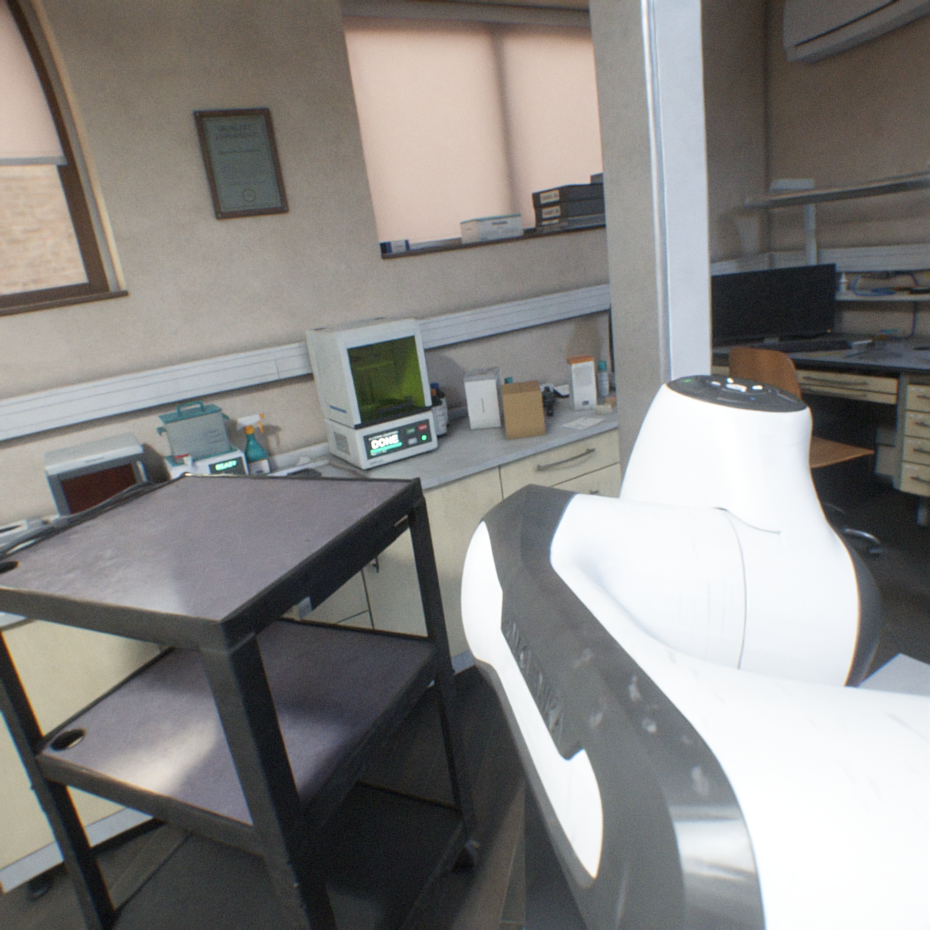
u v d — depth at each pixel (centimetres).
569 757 16.3
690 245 63.2
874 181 270.8
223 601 96.3
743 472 30.5
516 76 294.6
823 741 12.0
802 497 29.9
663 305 63.3
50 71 215.5
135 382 215.1
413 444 232.9
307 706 133.0
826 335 345.4
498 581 26.1
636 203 62.3
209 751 123.8
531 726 20.1
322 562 107.8
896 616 244.4
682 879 11.4
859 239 325.0
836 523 322.2
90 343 211.4
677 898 11.4
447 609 225.8
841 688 13.9
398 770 205.9
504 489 228.1
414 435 232.4
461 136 287.1
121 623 98.3
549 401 281.4
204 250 223.1
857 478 331.8
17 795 167.8
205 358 230.0
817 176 333.7
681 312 64.4
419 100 274.4
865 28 285.3
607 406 255.1
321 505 130.0
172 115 209.9
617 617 19.7
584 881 14.7
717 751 12.7
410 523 141.7
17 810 168.6
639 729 13.9
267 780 96.6
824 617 26.5
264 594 96.2
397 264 259.1
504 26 286.7
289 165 231.5
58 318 205.4
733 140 338.6
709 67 320.6
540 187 312.6
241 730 94.1
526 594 22.8
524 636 21.5
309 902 105.3
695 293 64.9
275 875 104.0
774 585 26.9
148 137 207.8
